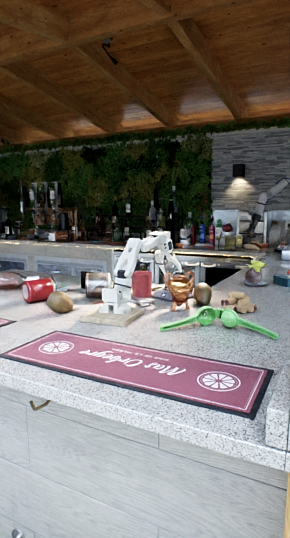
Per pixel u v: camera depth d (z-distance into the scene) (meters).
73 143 4.954
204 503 0.834
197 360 0.880
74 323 1.180
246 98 3.802
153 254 3.484
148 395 0.724
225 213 3.961
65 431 1.010
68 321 1.201
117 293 1.219
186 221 4.122
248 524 0.790
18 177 5.226
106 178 4.554
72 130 5.192
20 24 2.292
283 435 0.550
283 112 3.998
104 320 1.167
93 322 1.183
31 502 1.122
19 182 4.803
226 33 2.740
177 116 4.424
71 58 3.253
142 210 4.409
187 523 0.864
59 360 0.881
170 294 1.327
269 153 3.663
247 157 3.756
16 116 4.336
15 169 5.211
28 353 0.923
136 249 1.294
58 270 4.065
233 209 3.894
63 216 4.382
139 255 3.556
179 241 3.739
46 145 5.171
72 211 4.891
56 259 4.054
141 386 0.752
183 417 0.646
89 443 0.974
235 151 3.800
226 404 0.680
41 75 3.551
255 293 1.588
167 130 4.145
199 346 0.981
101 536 1.003
